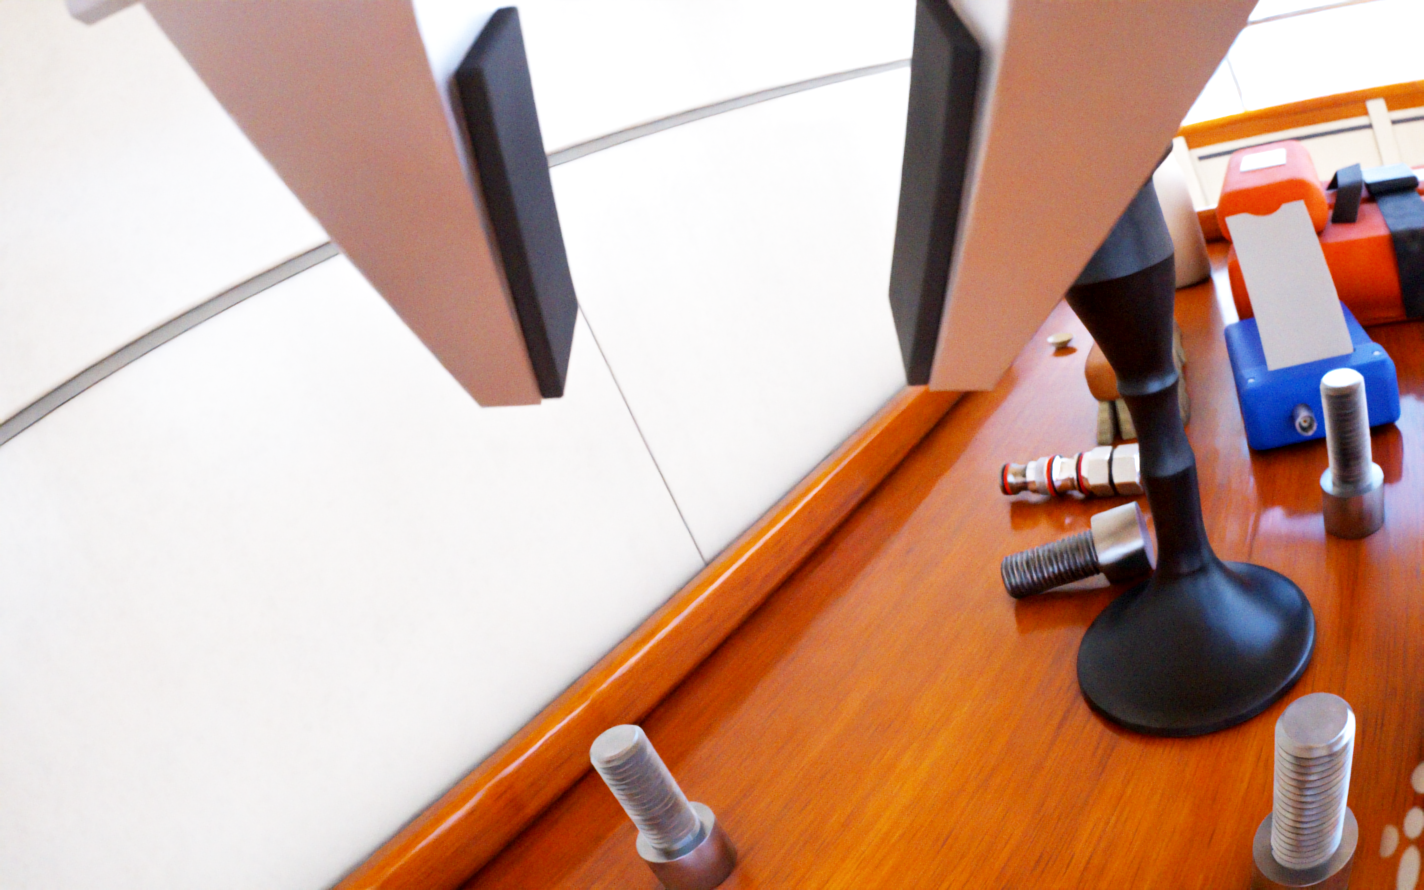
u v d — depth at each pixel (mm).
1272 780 189
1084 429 464
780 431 488
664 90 436
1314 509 288
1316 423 320
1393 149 1498
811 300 518
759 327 483
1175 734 226
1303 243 348
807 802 283
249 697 270
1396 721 176
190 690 253
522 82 55
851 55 571
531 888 291
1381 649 204
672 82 441
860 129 577
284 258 288
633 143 426
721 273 465
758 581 435
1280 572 268
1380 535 249
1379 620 215
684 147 452
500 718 348
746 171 486
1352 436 247
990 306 61
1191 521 234
